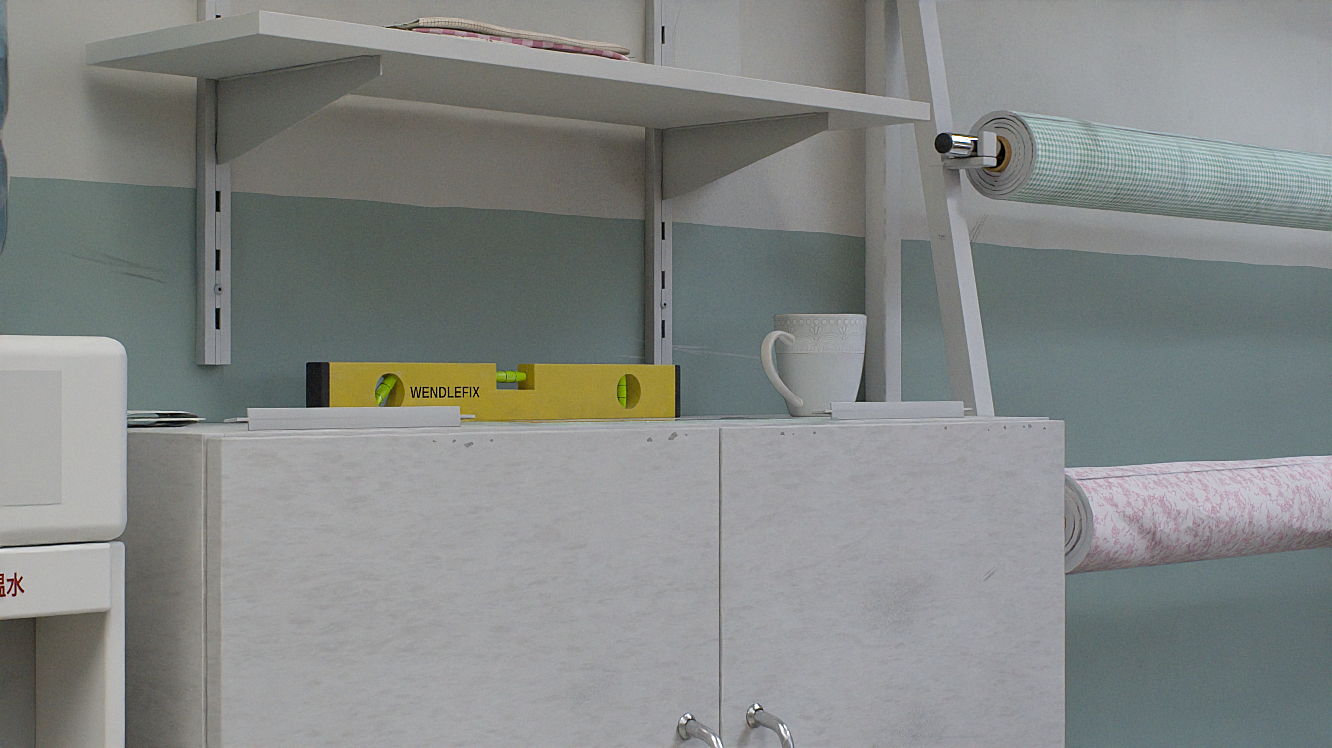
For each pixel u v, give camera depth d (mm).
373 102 2099
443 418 1794
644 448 1855
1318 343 3328
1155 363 3022
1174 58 3057
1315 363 3321
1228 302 3152
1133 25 2988
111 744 1513
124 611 1522
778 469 1971
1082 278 2903
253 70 1900
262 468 1590
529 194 2235
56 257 1867
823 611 2012
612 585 1829
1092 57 2921
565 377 2147
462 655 1718
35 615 1466
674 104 2134
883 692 2071
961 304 2482
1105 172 2592
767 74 2482
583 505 1807
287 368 2030
